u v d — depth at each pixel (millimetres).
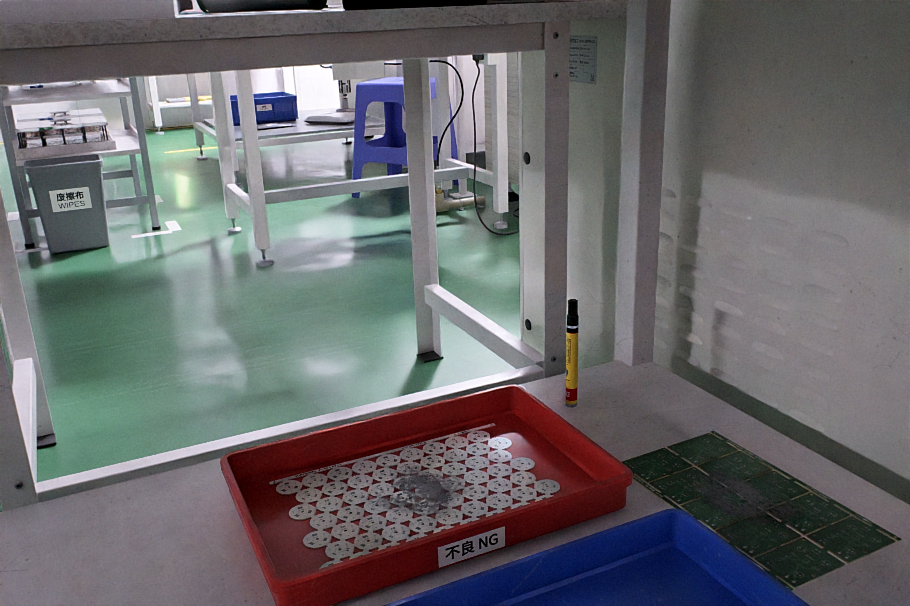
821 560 775
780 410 1097
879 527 819
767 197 1053
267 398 1720
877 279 928
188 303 2295
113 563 811
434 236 1787
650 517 775
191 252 2777
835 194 958
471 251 2673
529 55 1507
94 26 922
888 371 936
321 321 2128
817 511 848
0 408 1021
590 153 1387
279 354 1936
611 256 1384
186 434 1586
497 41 1169
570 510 826
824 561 774
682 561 769
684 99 1159
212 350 1972
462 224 2999
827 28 929
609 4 1192
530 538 814
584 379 1162
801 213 1008
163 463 1137
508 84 3057
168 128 5728
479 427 1022
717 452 963
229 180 2927
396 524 838
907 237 885
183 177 4030
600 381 1155
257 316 2179
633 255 1145
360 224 3051
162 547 832
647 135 1090
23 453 1048
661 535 785
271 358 1915
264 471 934
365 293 2322
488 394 1036
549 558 731
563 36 1203
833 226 969
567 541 818
